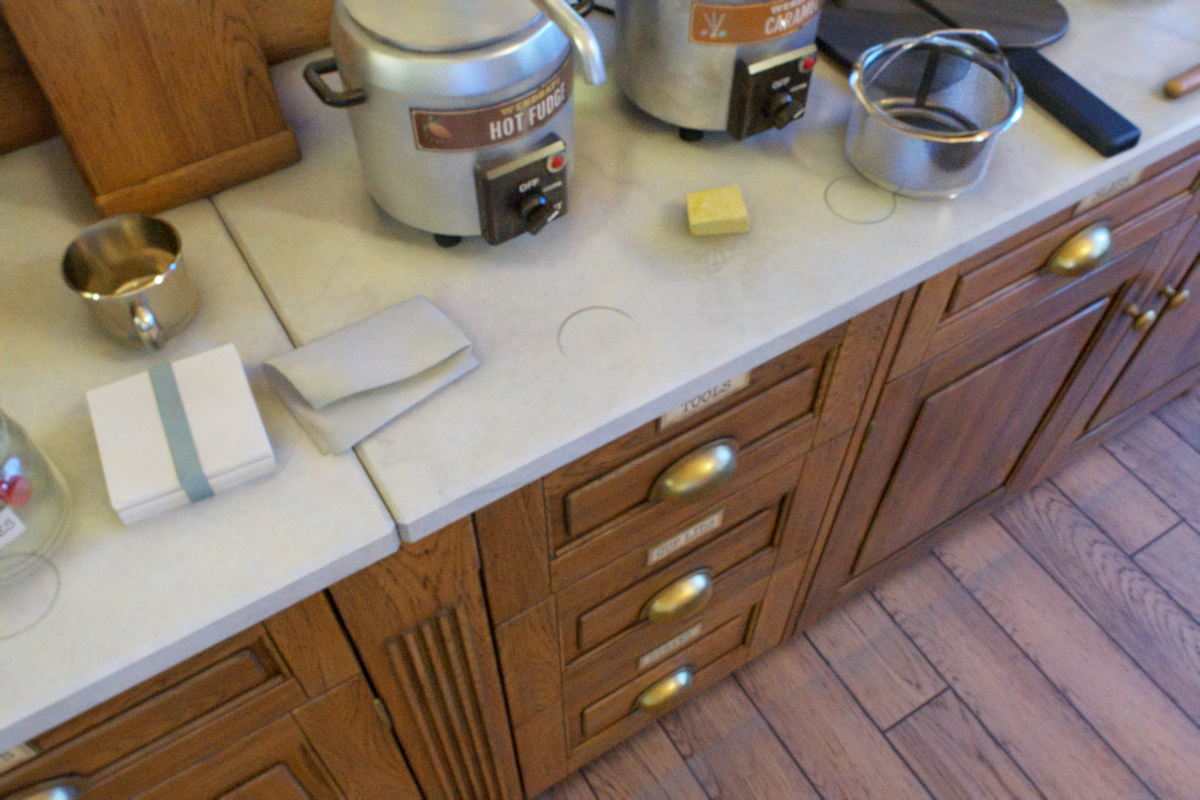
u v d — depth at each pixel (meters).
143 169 0.805
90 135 0.763
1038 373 1.257
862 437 1.077
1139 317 1.247
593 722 1.261
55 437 0.706
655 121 0.917
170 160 0.812
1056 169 0.882
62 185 0.859
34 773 0.677
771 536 1.160
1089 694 1.549
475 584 0.826
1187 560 1.688
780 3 0.791
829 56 0.977
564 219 0.840
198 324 0.768
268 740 0.822
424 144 0.727
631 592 1.031
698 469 0.877
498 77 0.697
